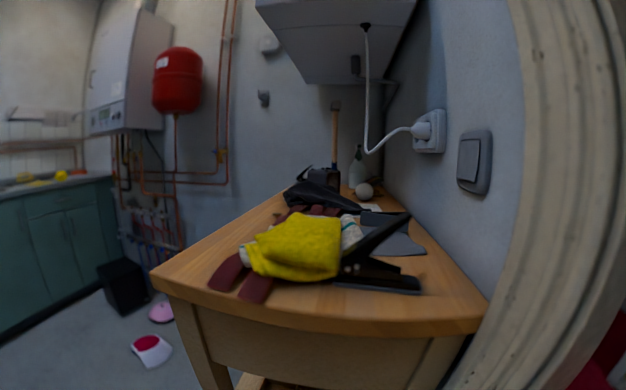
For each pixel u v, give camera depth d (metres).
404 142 0.623
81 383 0.487
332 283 0.242
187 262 0.274
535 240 0.111
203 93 1.139
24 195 0.700
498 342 0.123
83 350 0.678
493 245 0.186
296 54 0.632
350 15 0.395
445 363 0.180
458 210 0.282
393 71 0.727
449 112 0.310
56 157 1.236
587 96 0.057
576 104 0.066
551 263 0.088
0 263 0.493
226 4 0.974
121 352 0.778
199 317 0.249
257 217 0.496
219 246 0.334
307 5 0.368
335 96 0.994
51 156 1.185
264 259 0.244
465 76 0.242
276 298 0.213
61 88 1.165
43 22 0.755
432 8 0.300
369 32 0.462
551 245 0.094
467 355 0.155
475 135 0.222
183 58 0.874
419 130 0.368
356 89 0.967
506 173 0.172
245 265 0.254
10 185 0.768
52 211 0.903
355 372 0.213
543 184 0.106
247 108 1.098
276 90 1.050
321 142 1.046
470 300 0.180
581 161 0.069
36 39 0.762
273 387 0.425
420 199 0.465
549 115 0.095
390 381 0.205
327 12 0.391
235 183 1.181
